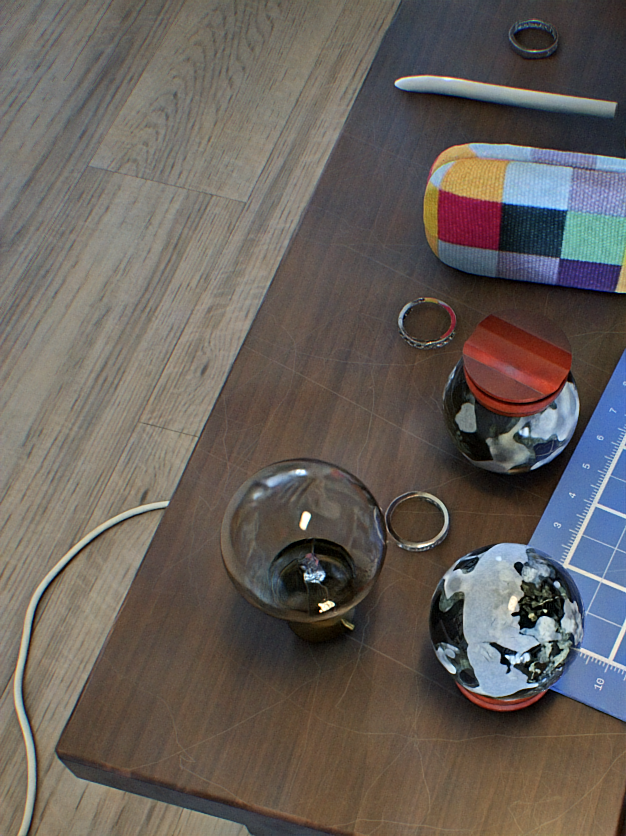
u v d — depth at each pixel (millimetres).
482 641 304
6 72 1353
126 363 1169
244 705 345
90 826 953
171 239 1246
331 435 391
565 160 382
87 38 1385
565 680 350
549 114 465
